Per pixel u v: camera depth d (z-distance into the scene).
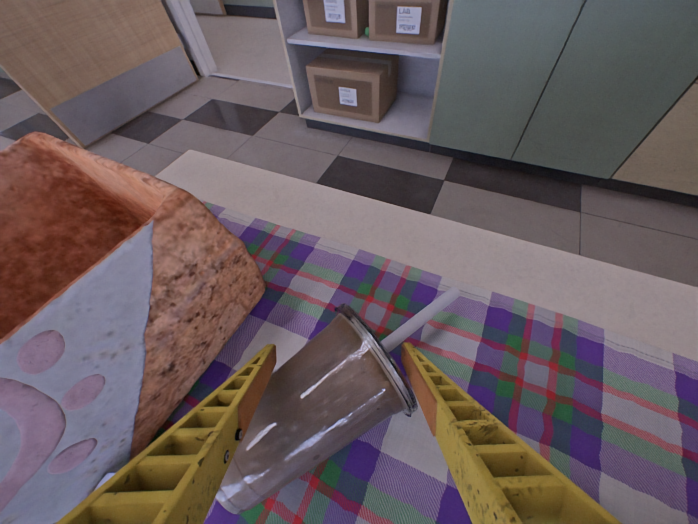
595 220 1.186
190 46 2.115
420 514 0.147
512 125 1.184
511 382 0.180
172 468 0.071
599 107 1.016
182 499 0.062
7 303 0.205
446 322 0.206
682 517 0.140
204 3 3.208
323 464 0.161
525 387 0.178
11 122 2.039
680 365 0.180
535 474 0.074
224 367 0.197
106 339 0.127
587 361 0.184
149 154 1.686
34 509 0.121
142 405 0.154
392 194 1.354
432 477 0.155
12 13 1.344
